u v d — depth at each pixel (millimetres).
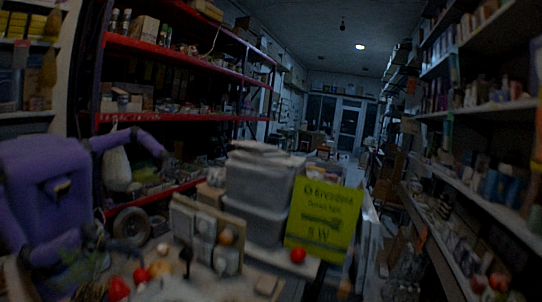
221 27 2326
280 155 911
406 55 3157
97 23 1178
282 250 841
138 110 1639
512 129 708
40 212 505
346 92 8326
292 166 805
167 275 496
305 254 748
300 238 830
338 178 1506
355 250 892
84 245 1243
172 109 2008
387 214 3172
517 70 626
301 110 9360
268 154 874
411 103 3356
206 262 719
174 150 2645
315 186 779
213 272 705
